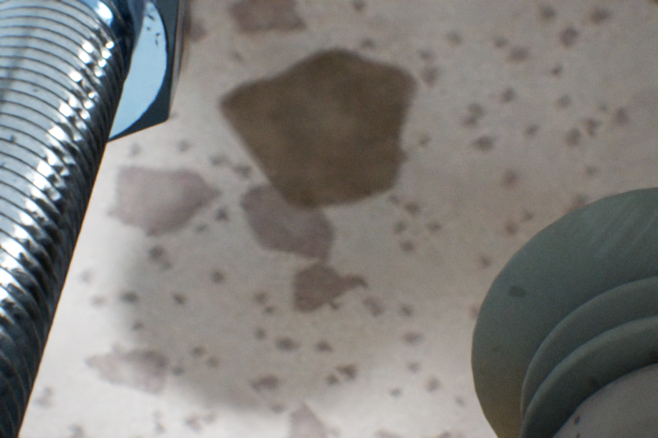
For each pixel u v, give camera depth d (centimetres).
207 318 20.6
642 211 14.6
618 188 19.4
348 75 18.9
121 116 18.1
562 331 14.5
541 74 18.8
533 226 19.7
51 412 21.3
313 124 19.2
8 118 14.9
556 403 14.0
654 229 14.6
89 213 19.9
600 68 18.7
